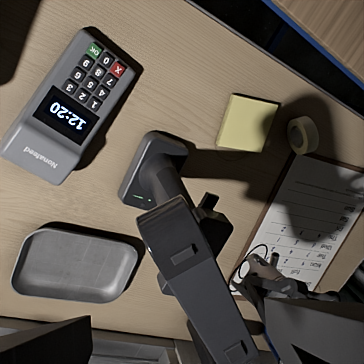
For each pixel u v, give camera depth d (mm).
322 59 1597
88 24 416
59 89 406
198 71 482
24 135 398
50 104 406
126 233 562
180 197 279
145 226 268
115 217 543
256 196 610
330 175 636
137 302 634
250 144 547
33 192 486
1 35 395
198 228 265
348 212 694
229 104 512
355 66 506
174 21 444
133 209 546
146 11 429
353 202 686
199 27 457
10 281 510
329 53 508
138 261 594
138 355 667
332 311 71
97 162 495
